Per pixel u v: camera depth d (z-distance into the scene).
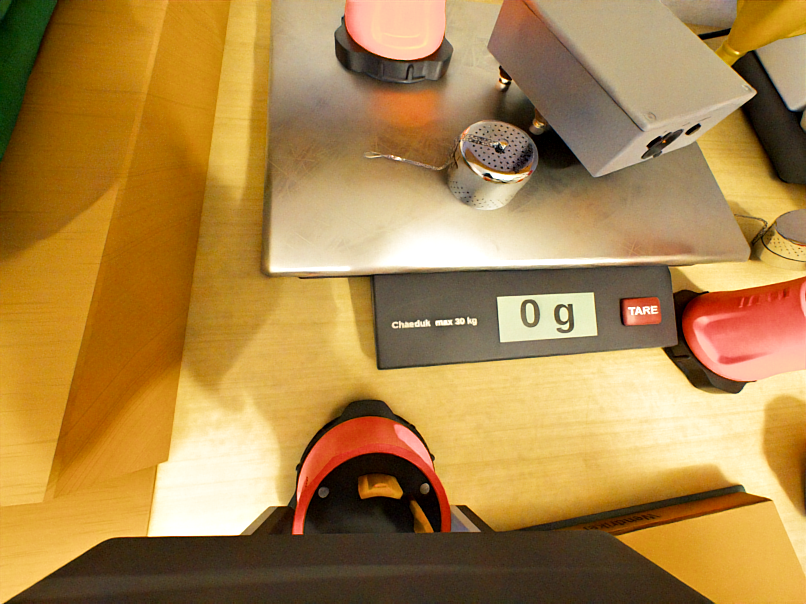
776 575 0.164
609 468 0.189
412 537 0.058
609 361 0.212
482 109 0.217
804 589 0.164
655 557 0.159
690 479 0.194
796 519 0.196
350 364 0.188
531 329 0.189
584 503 0.181
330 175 0.182
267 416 0.172
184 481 0.158
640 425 0.201
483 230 0.184
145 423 0.144
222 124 0.230
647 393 0.209
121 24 0.160
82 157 0.134
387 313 0.176
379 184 0.185
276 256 0.161
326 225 0.171
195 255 0.193
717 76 0.175
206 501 0.156
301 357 0.185
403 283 0.178
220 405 0.171
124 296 0.134
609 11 0.180
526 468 0.183
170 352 0.165
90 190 0.130
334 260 0.165
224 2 0.259
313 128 0.191
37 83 0.142
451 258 0.175
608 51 0.166
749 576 0.162
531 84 0.193
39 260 0.118
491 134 0.169
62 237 0.122
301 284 0.199
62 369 0.108
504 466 0.181
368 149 0.192
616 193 0.209
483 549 0.055
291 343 0.187
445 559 0.052
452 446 0.181
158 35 0.163
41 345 0.109
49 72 0.145
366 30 0.190
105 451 0.121
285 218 0.169
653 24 0.183
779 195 0.292
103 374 0.121
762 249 0.251
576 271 0.198
